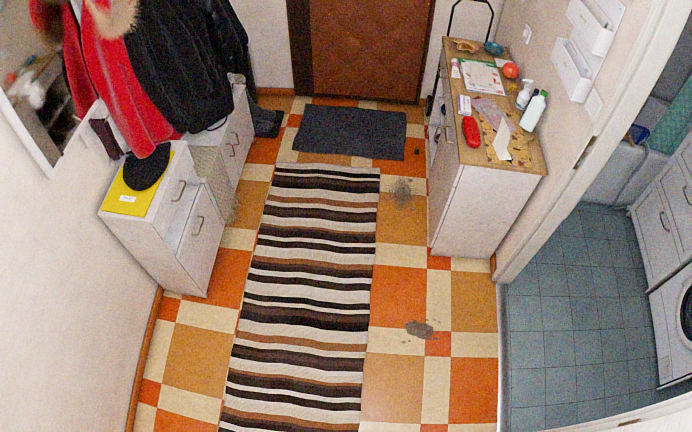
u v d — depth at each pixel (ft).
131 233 4.422
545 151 4.637
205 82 4.366
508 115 5.040
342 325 5.918
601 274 6.369
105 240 4.417
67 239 3.601
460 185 4.970
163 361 5.462
